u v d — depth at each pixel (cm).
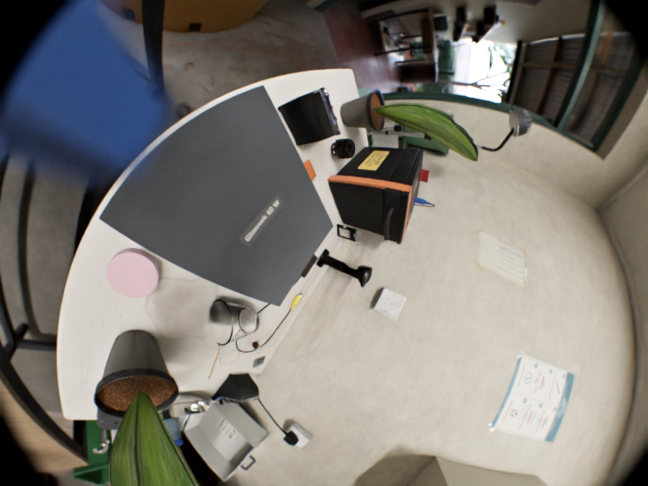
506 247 38.0
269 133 18.4
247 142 16.4
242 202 20.5
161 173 8.6
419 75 141.0
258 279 29.0
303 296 50.3
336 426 28.0
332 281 57.6
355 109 26.6
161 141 7.4
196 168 12.2
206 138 11.4
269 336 40.7
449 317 37.1
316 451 22.6
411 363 34.2
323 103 16.3
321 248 49.2
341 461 19.0
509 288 31.2
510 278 32.4
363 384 34.9
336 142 31.3
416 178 33.2
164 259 12.8
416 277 48.1
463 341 31.2
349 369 38.9
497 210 46.8
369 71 102.9
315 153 30.8
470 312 34.7
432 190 65.9
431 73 124.3
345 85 25.6
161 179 8.9
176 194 11.3
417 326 39.7
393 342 39.7
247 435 21.3
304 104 16.0
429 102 62.9
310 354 44.8
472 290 37.8
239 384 27.2
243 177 18.8
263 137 18.0
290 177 26.6
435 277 45.5
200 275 17.6
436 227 55.0
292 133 22.7
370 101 22.8
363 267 42.2
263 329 37.4
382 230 44.4
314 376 40.0
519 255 33.7
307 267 43.0
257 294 29.8
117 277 6.1
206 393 21.2
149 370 6.0
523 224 37.5
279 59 41.4
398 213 33.3
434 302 41.5
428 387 28.0
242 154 16.8
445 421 19.2
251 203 22.0
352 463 18.0
